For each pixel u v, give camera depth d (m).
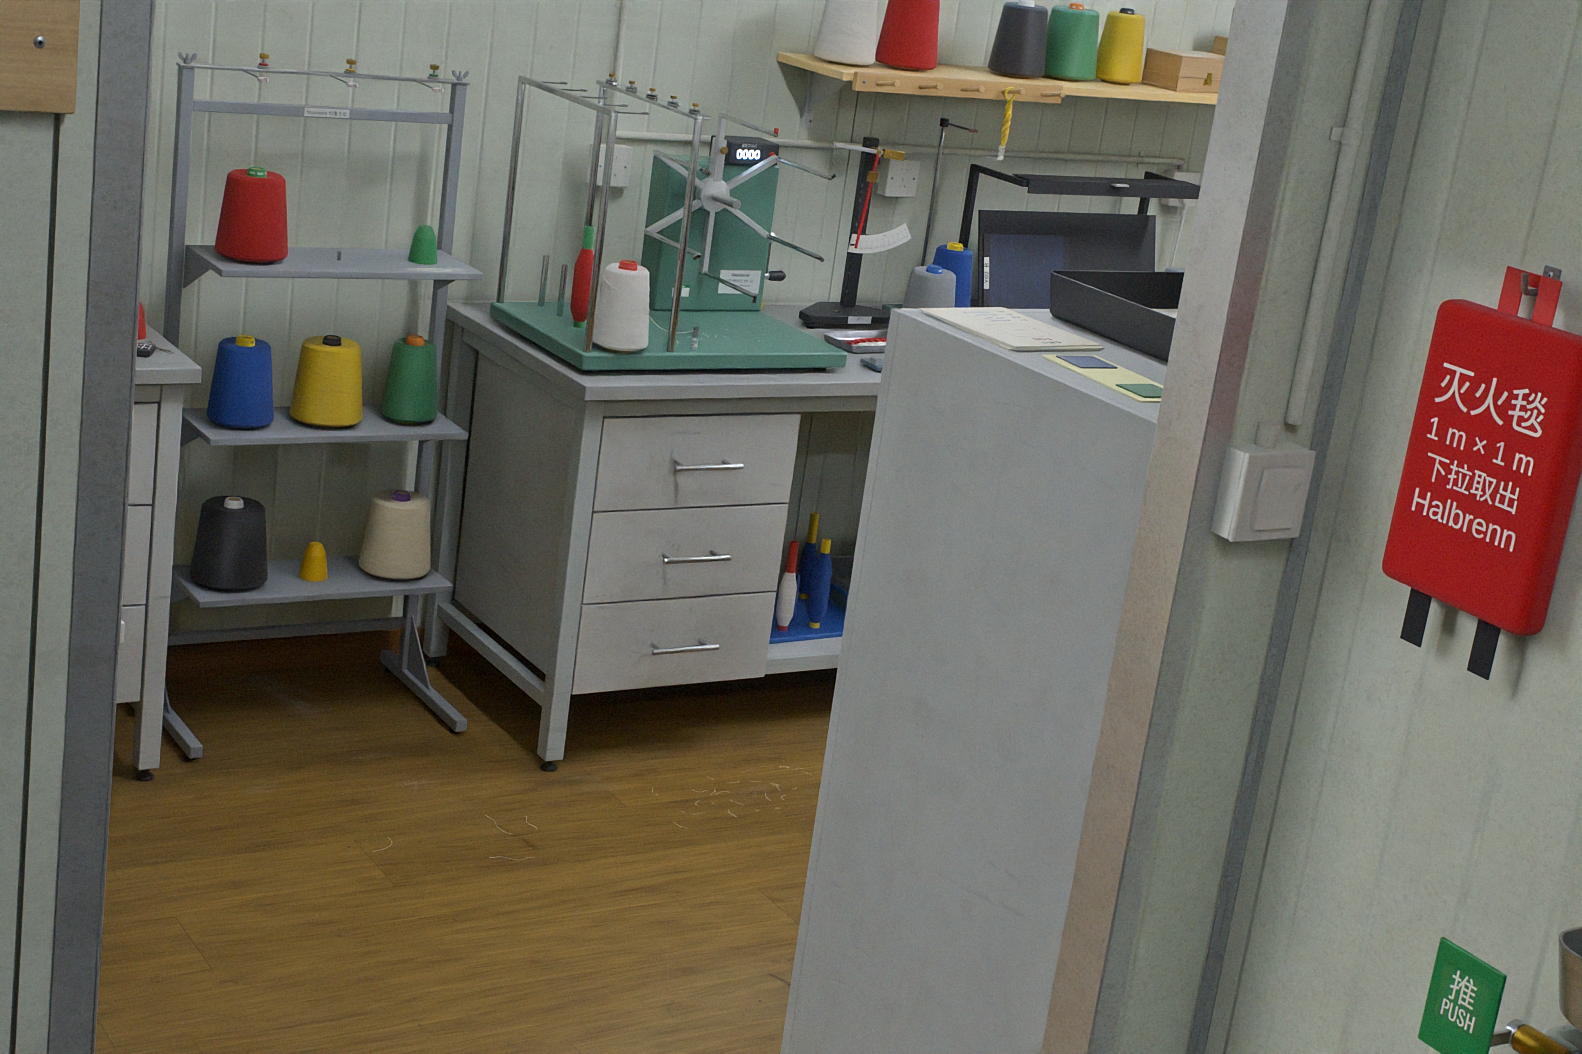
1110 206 5.789
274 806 4.355
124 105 1.568
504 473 4.850
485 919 4.037
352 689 4.943
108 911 3.895
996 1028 2.701
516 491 4.806
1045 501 2.586
